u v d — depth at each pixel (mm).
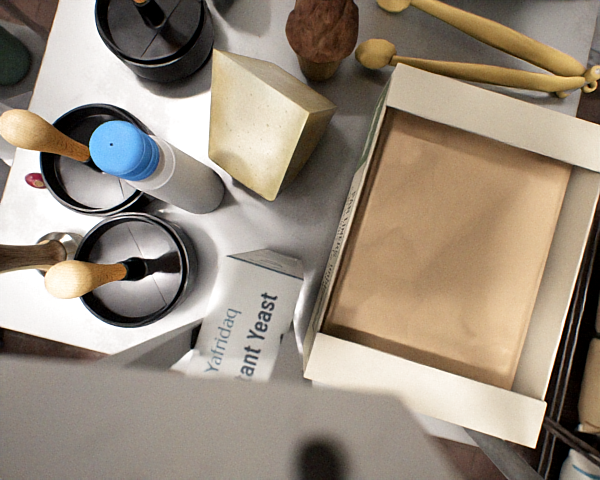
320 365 175
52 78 234
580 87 223
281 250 232
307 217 233
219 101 162
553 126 182
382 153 200
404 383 175
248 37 237
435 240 199
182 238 210
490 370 196
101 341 227
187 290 211
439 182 200
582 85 220
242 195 233
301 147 175
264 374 105
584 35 241
